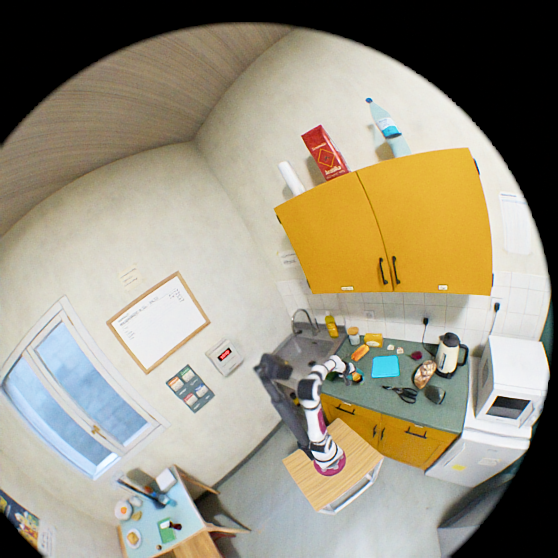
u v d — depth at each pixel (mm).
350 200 564
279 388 1799
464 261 319
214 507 1327
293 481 1325
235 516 1174
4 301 471
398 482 784
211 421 1475
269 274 1690
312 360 1696
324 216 705
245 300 1569
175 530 670
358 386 976
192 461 1386
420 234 427
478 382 421
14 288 525
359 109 321
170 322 1229
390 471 913
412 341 954
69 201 675
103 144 537
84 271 860
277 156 843
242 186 1206
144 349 1137
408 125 227
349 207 590
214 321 1429
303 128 593
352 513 790
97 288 930
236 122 761
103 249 915
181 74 267
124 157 814
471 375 496
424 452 623
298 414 2009
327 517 865
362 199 524
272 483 1394
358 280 790
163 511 832
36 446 569
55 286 744
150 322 1150
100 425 973
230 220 1416
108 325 981
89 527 551
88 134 366
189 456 1369
